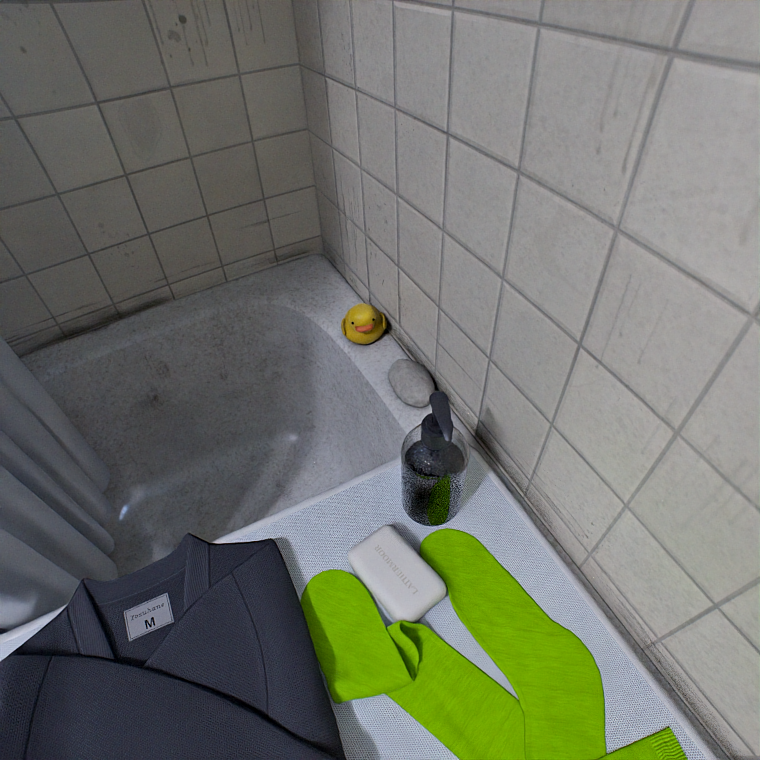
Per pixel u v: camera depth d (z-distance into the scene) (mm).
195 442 953
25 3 511
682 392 304
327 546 513
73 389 772
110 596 467
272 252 908
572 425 435
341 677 409
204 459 967
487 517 531
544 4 277
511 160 370
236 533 524
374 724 393
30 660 398
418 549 508
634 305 316
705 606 349
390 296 725
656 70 234
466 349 570
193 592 467
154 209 738
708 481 308
